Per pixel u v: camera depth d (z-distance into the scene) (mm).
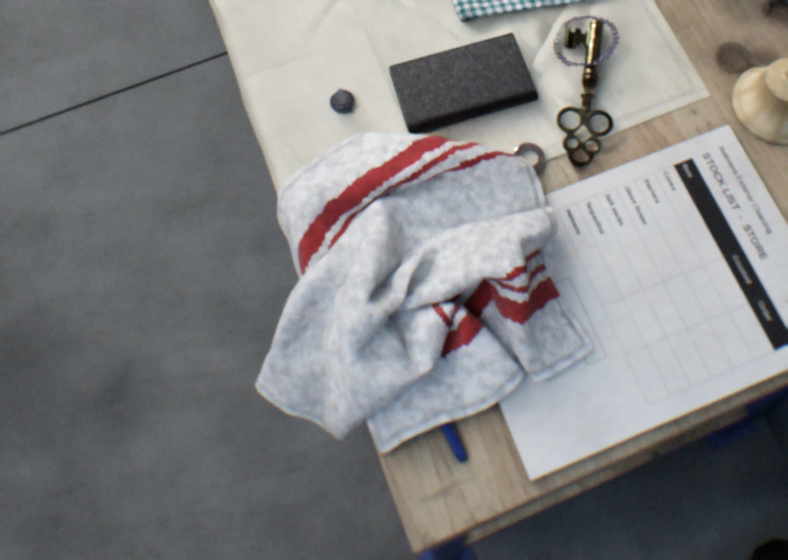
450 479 842
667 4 1061
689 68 1023
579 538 1621
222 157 1958
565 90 1014
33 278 1851
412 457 851
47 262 1865
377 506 1651
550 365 870
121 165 1955
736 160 968
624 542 1616
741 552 1605
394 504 1652
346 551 1620
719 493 1648
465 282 866
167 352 1780
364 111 1008
